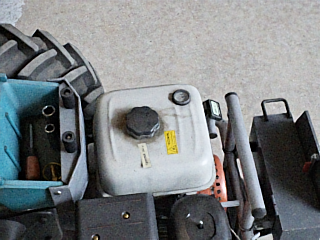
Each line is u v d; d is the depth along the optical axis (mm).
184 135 1302
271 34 2202
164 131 1309
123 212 1172
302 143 1558
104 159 1275
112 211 1173
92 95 1563
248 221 1451
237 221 1543
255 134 1580
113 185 1279
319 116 1988
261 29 2217
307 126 1499
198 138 1299
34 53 1466
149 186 1294
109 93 1376
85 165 1259
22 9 2293
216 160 1512
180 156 1273
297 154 1544
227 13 2267
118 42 2189
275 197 1473
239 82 2075
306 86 2061
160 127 1317
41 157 1314
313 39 2185
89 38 2202
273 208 1496
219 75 2094
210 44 2178
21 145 1327
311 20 2240
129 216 1170
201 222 1187
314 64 2117
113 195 1316
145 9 2284
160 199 1443
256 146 1615
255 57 2139
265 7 2282
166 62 2131
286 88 2057
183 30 2219
